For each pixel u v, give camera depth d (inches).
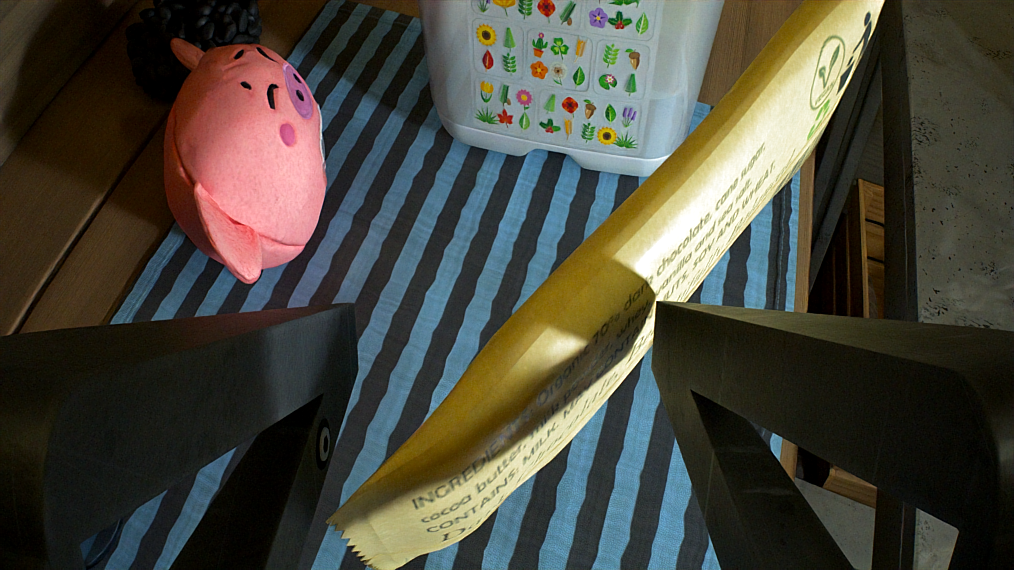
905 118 16.07
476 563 10.83
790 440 2.90
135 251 14.25
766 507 3.45
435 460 3.86
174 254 14.15
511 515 11.26
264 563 3.19
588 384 4.59
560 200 14.98
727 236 5.22
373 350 12.94
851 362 2.43
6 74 15.15
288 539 3.49
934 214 13.86
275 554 3.31
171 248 14.23
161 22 16.86
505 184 15.22
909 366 2.09
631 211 4.46
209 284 13.73
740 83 4.95
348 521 3.86
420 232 14.48
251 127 11.66
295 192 12.39
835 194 28.25
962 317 12.41
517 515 11.26
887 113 18.28
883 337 2.56
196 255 14.13
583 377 4.46
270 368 3.23
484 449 4.01
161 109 16.73
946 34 17.56
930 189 14.27
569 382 4.34
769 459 3.69
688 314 4.09
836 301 51.59
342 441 11.94
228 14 16.55
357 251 14.21
